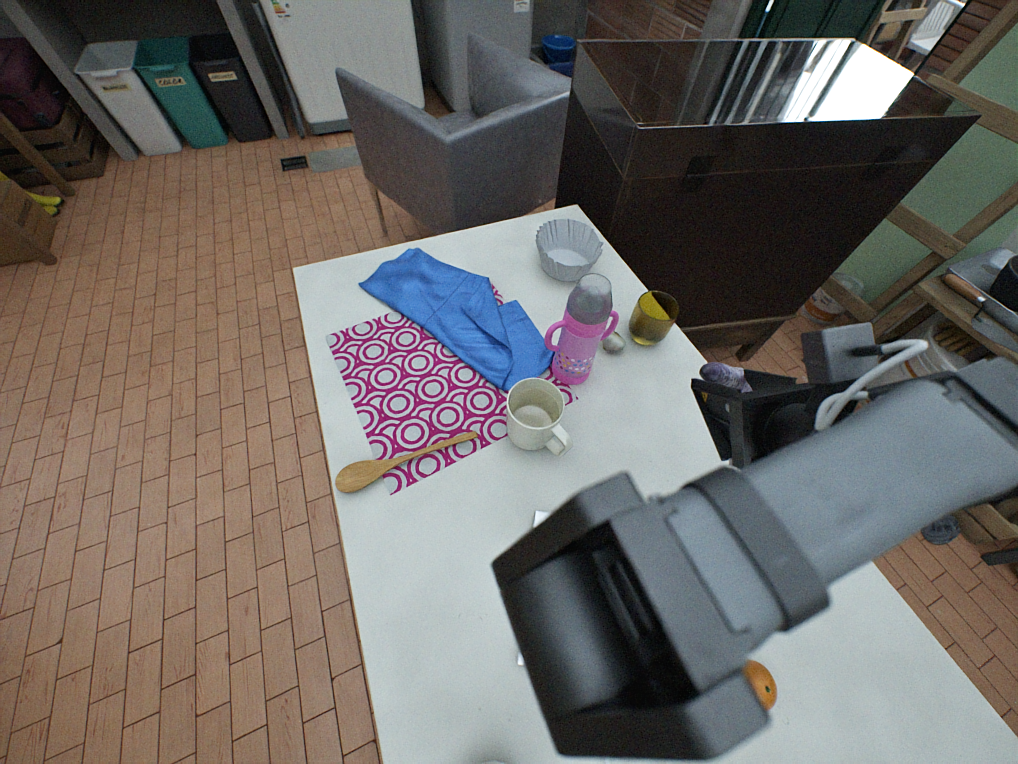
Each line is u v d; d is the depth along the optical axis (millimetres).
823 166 940
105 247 1910
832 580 151
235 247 1957
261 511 1284
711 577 140
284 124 2475
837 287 1552
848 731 465
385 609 509
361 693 1047
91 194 2126
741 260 1162
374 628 497
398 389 687
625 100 842
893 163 958
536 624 184
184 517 1262
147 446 1383
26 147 1894
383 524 565
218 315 1718
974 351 1335
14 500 1264
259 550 1221
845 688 488
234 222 2060
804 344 309
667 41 1052
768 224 1061
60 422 1415
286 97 2751
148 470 1337
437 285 825
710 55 1012
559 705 170
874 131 883
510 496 596
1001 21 1104
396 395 681
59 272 1807
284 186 2254
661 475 627
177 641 1087
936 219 1503
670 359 756
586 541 188
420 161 1386
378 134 1493
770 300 1364
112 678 1037
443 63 2542
